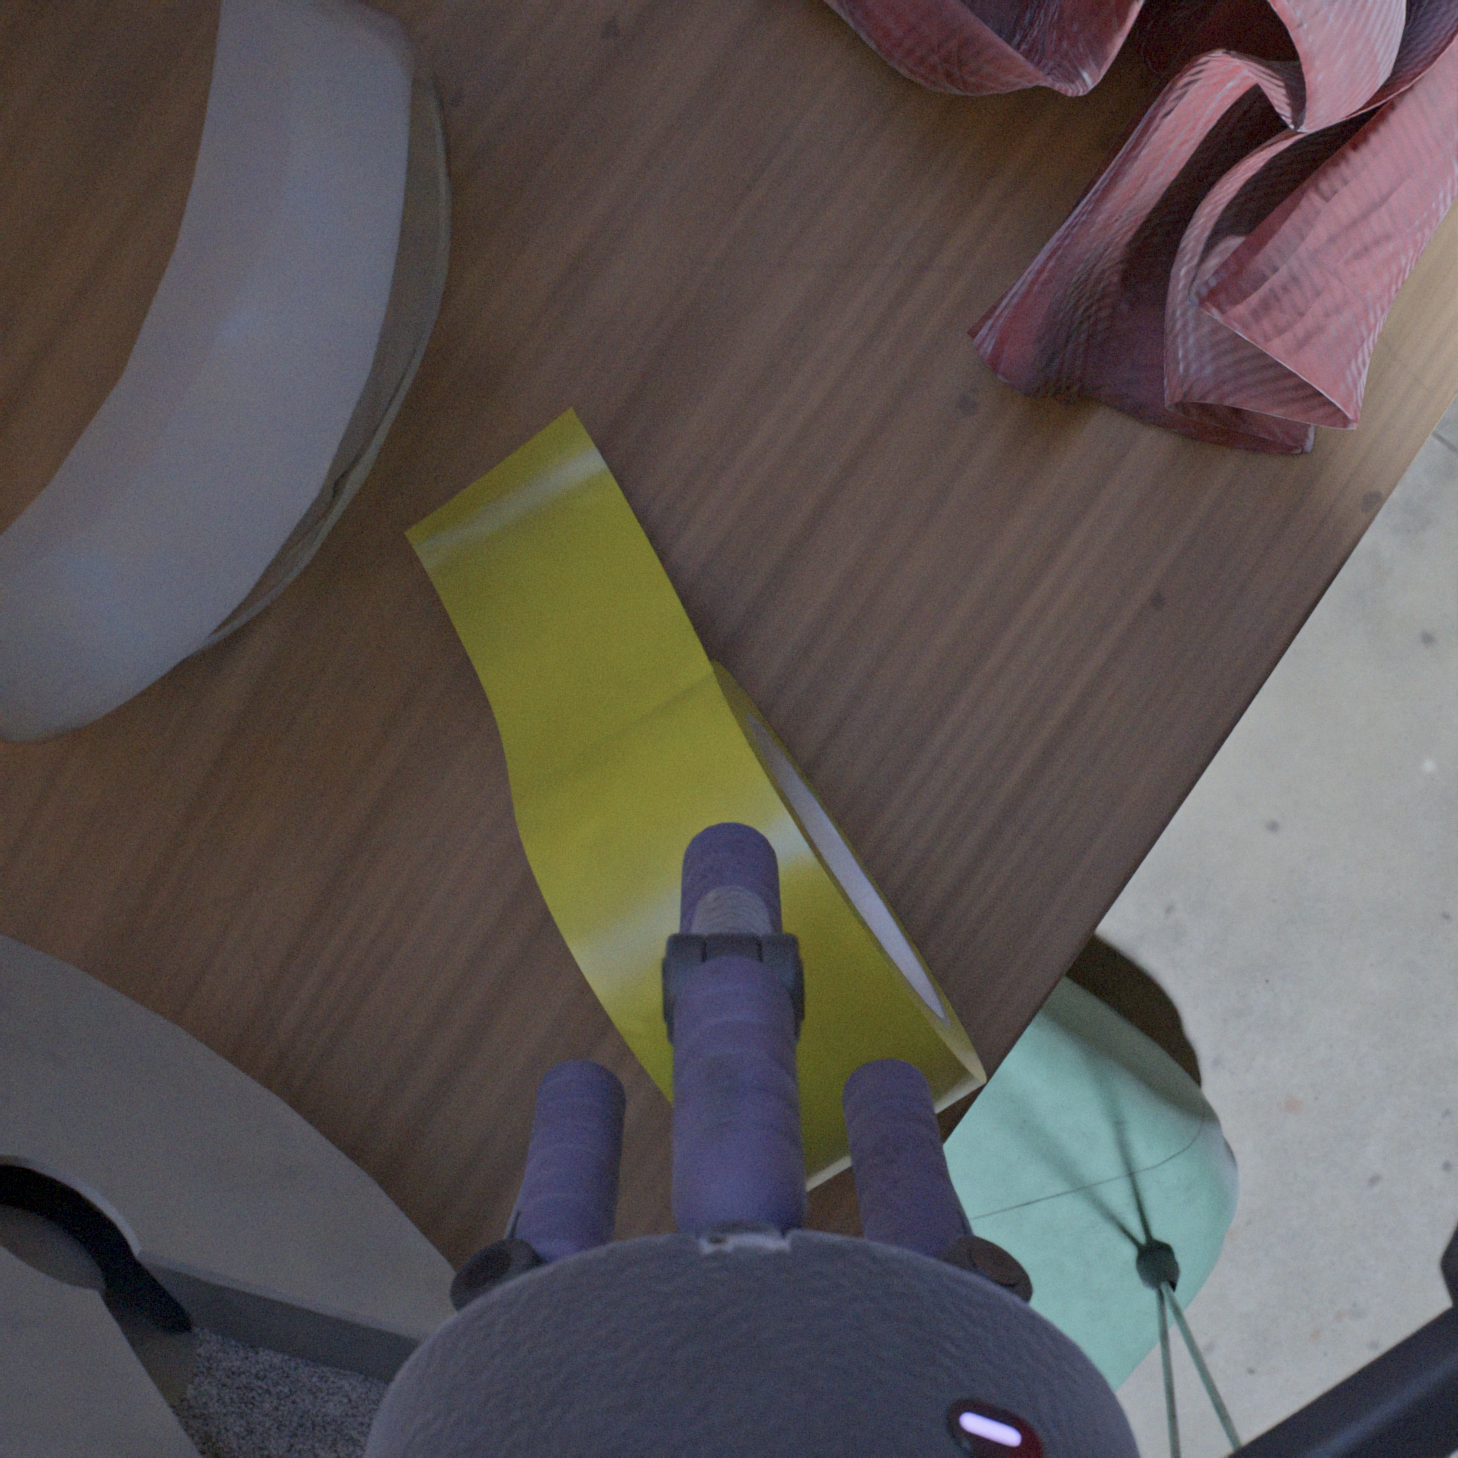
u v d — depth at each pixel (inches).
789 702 15.22
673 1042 8.52
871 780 15.42
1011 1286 9.38
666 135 14.50
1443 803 54.03
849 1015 11.83
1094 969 52.56
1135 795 15.87
